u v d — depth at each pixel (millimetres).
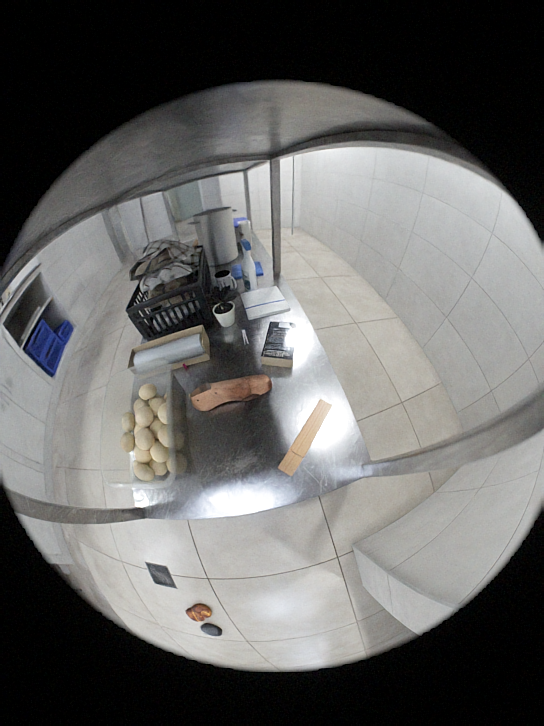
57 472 461
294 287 1167
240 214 1671
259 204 1605
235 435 522
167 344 608
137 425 444
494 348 401
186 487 437
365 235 1020
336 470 465
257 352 669
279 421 543
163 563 380
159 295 539
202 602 286
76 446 596
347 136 95
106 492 508
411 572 159
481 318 441
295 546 474
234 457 489
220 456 489
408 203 525
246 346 684
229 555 448
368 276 1199
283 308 772
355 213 984
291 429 530
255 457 490
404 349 902
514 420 66
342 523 511
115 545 359
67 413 695
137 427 438
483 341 461
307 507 554
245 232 1083
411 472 254
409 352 892
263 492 440
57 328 873
